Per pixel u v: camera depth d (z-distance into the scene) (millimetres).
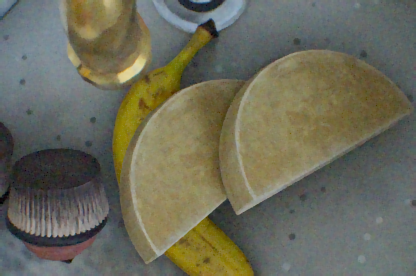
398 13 777
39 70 776
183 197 709
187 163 714
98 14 249
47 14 777
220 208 772
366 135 728
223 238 745
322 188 773
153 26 777
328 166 773
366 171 773
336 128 721
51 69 776
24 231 721
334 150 716
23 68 776
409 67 775
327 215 772
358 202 772
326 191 773
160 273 771
